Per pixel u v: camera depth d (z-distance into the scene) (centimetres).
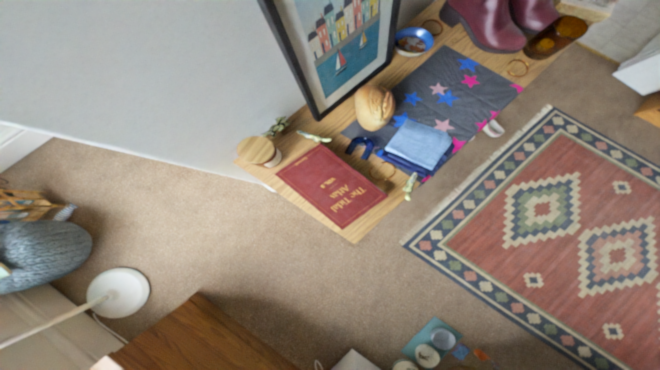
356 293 119.8
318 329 116.6
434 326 116.9
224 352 97.2
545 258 123.1
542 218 126.9
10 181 129.4
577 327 117.0
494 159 133.4
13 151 126.2
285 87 47.4
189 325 99.0
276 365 106.8
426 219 127.0
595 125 137.6
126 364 71.1
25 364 89.3
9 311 101.1
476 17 53.6
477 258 122.8
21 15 15.7
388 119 49.8
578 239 125.0
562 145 134.7
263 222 126.1
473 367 113.9
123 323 116.6
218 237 124.6
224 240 124.3
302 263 122.4
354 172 49.1
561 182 130.6
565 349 115.1
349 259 122.9
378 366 113.8
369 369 107.5
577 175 131.5
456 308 118.8
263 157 43.2
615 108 139.7
